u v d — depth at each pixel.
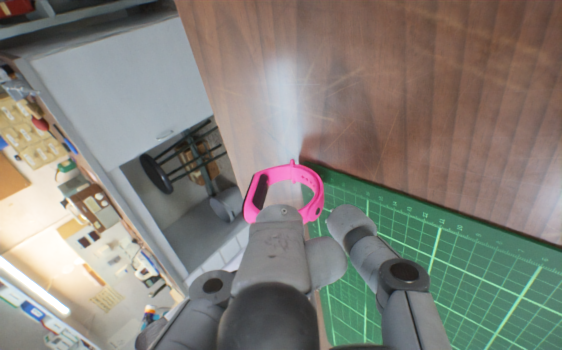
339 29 0.152
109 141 1.471
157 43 1.495
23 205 1.832
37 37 1.637
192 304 0.116
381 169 0.188
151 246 1.836
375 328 0.320
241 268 0.077
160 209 2.583
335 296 0.341
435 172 0.163
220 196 2.432
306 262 0.083
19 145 1.594
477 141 0.139
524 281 0.162
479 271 0.179
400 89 0.149
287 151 0.244
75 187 1.852
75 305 2.282
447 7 0.117
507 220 0.151
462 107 0.134
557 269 0.146
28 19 1.549
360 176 0.204
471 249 0.174
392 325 0.107
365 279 0.140
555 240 0.141
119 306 2.582
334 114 0.187
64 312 2.041
